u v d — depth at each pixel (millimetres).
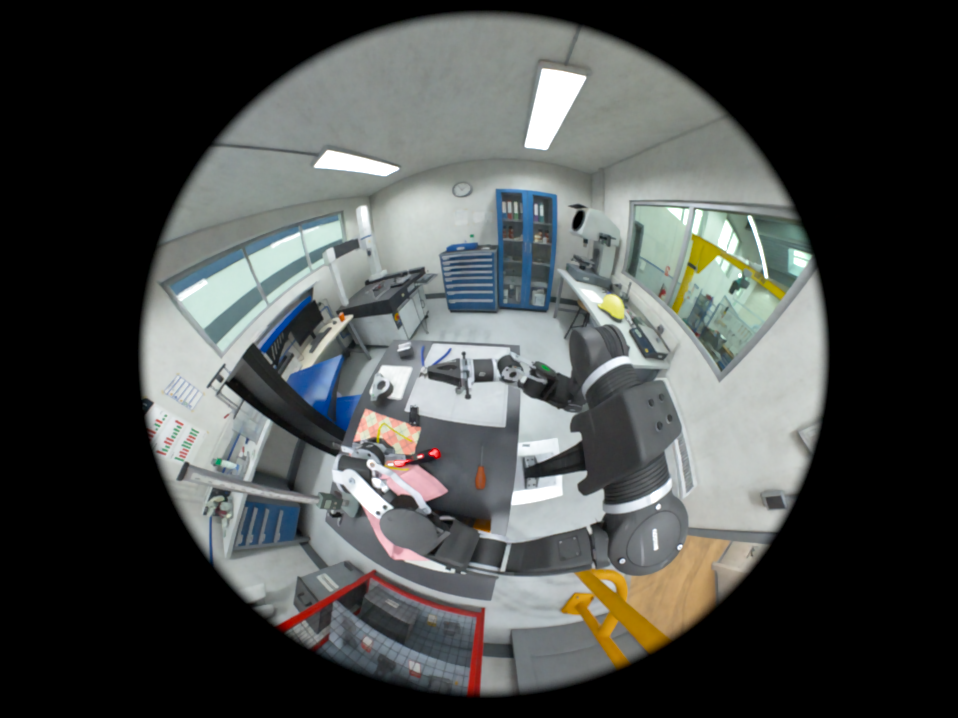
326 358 1523
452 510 263
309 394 467
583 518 535
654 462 60
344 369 1801
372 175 628
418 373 606
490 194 1475
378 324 1676
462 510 265
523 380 1610
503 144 537
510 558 70
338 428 478
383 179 870
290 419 384
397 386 558
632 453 77
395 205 1531
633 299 1020
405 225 1882
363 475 98
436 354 673
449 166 1047
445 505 274
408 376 591
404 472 323
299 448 684
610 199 744
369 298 1521
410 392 545
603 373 172
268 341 144
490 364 373
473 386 557
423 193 1431
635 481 64
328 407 465
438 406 505
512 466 360
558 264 2190
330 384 528
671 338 545
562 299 2648
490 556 74
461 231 2013
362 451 148
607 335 201
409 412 469
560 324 2246
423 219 1828
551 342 1978
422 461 349
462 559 58
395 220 1774
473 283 2115
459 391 534
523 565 51
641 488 53
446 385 563
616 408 122
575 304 2654
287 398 210
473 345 701
